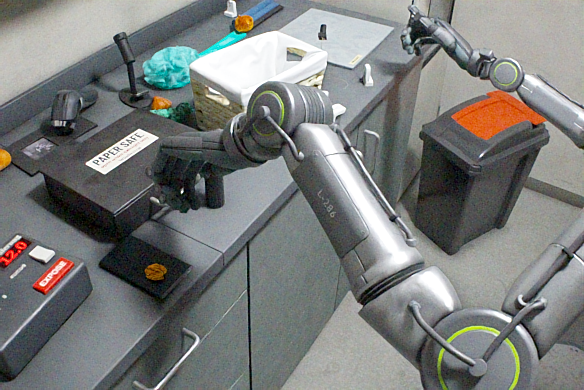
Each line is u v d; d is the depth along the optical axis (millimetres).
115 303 801
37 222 925
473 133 1833
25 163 1041
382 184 1705
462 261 2056
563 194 2319
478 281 1981
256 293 1128
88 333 758
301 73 1073
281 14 1628
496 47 2137
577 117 1092
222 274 962
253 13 1578
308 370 1693
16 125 1145
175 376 940
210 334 1005
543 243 2137
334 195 568
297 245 1237
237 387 1228
